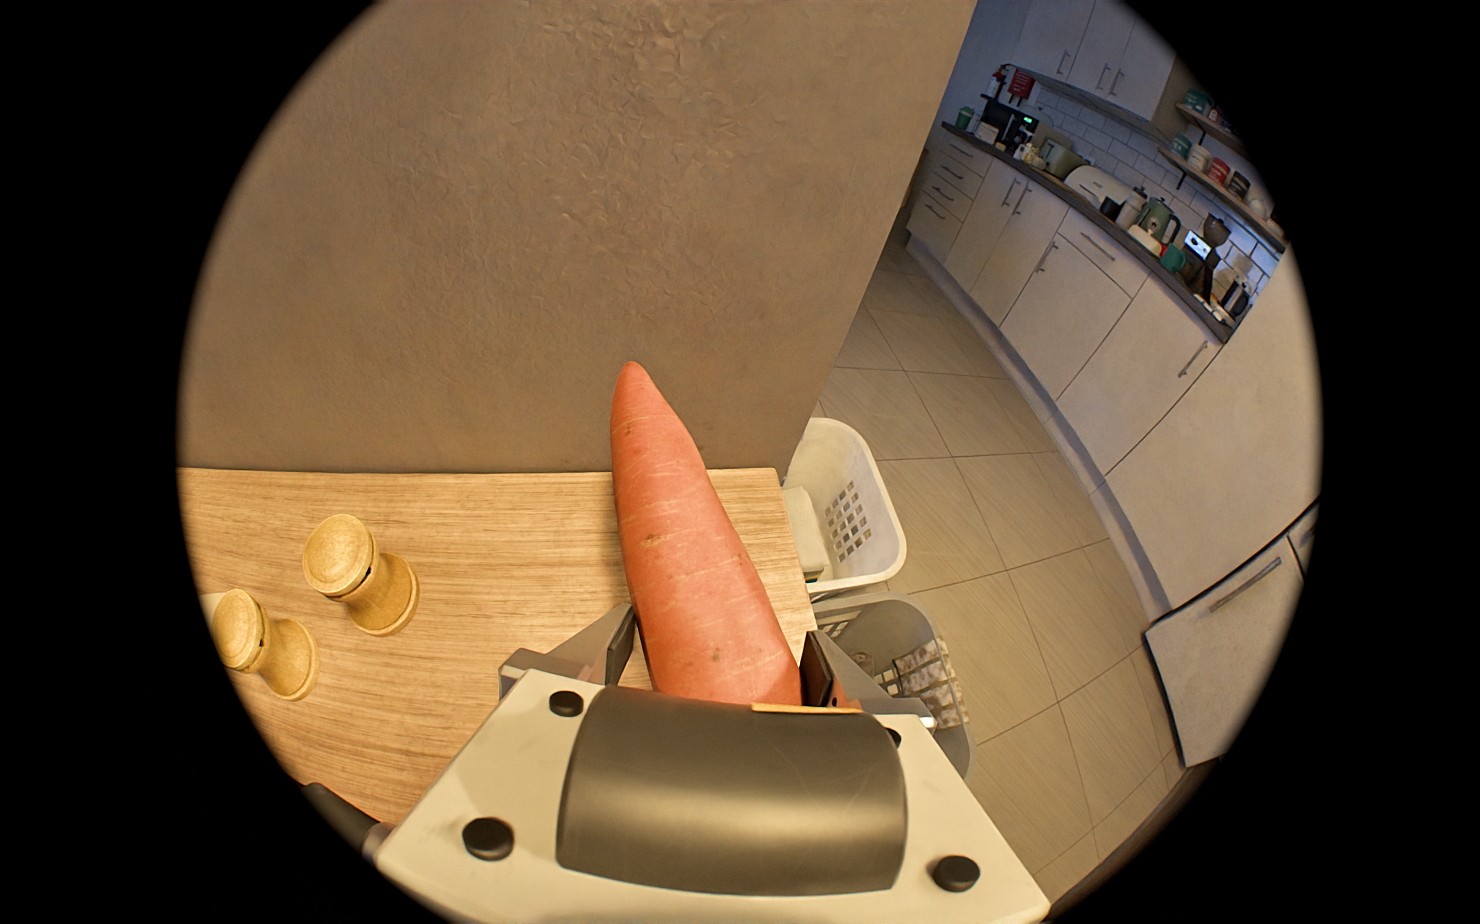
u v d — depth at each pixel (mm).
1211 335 921
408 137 99
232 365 127
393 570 167
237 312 111
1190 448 1030
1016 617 1116
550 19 86
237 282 101
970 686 959
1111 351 1351
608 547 223
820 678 113
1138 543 1270
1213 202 1062
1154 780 741
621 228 149
